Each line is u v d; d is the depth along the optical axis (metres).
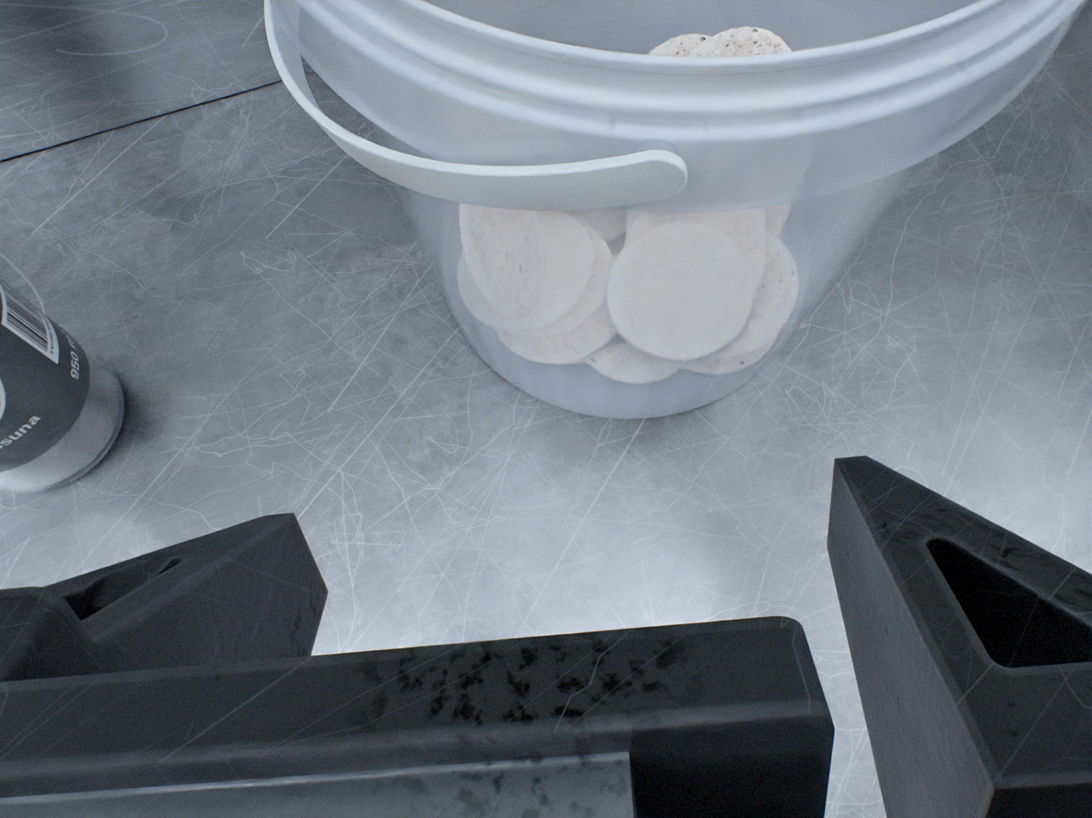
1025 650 0.084
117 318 0.330
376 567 0.288
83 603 0.082
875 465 0.100
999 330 0.321
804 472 0.300
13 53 0.322
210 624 0.083
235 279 0.337
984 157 0.355
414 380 0.317
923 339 0.320
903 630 0.082
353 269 0.338
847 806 0.256
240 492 0.300
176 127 0.370
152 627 0.073
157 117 0.372
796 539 0.290
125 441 0.309
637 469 0.301
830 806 0.256
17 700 0.053
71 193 0.356
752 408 0.310
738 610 0.280
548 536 0.292
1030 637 0.083
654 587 0.284
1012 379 0.313
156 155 0.363
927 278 0.331
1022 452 0.301
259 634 0.094
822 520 0.292
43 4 0.309
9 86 0.333
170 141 0.366
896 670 0.086
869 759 0.261
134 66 0.345
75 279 0.338
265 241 0.344
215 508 0.298
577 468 0.302
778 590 0.283
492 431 0.308
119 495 0.301
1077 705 0.069
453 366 0.319
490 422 0.310
